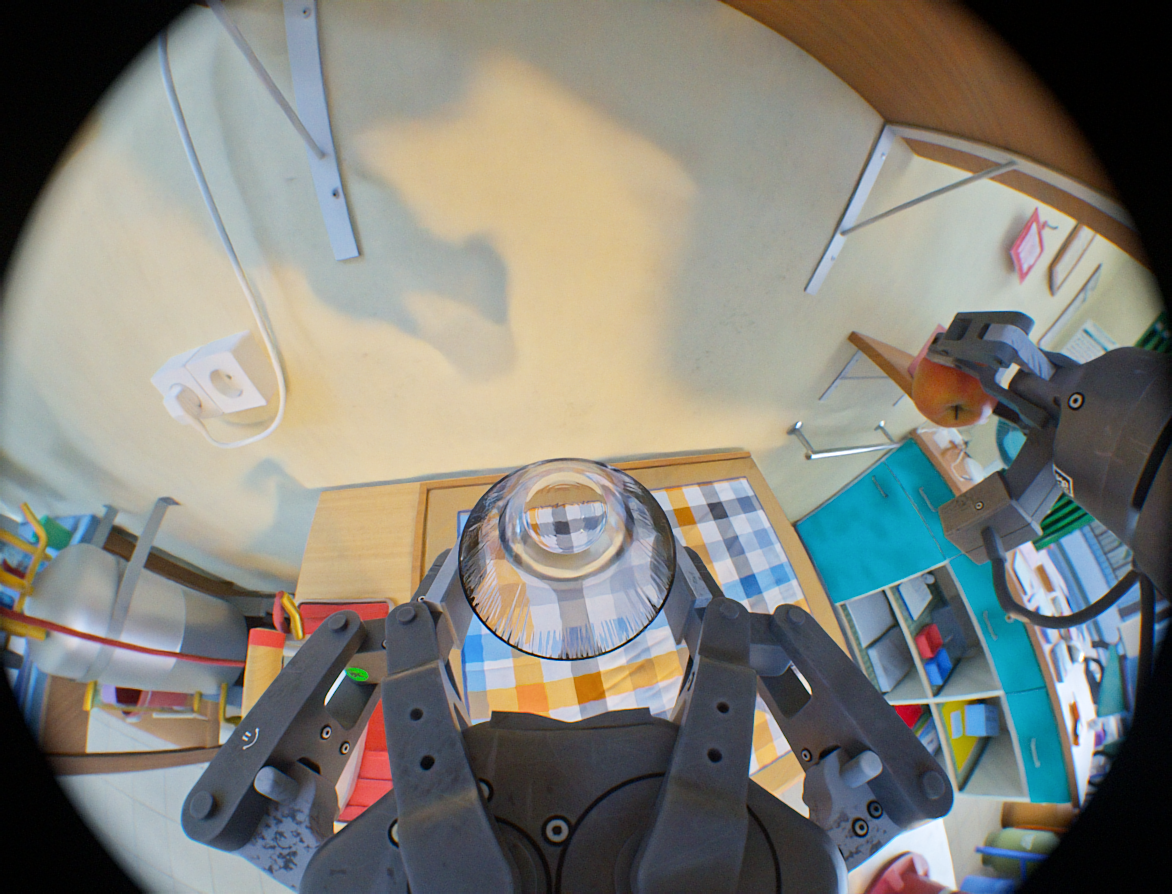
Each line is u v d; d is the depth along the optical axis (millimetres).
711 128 132
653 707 259
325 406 273
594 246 212
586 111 122
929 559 638
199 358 142
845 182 155
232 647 376
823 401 466
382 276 189
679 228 205
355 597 296
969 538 79
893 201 159
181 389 146
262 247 127
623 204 184
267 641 148
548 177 159
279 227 123
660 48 84
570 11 62
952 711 465
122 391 126
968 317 70
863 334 325
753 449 564
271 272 146
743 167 157
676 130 135
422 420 332
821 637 53
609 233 204
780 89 98
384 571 324
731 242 217
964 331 77
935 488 627
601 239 207
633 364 331
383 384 276
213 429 231
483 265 207
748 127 129
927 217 163
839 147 128
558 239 202
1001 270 193
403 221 159
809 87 90
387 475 401
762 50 74
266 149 76
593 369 327
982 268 201
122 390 125
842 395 461
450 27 59
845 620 994
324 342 215
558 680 270
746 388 400
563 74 98
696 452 526
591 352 307
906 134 88
